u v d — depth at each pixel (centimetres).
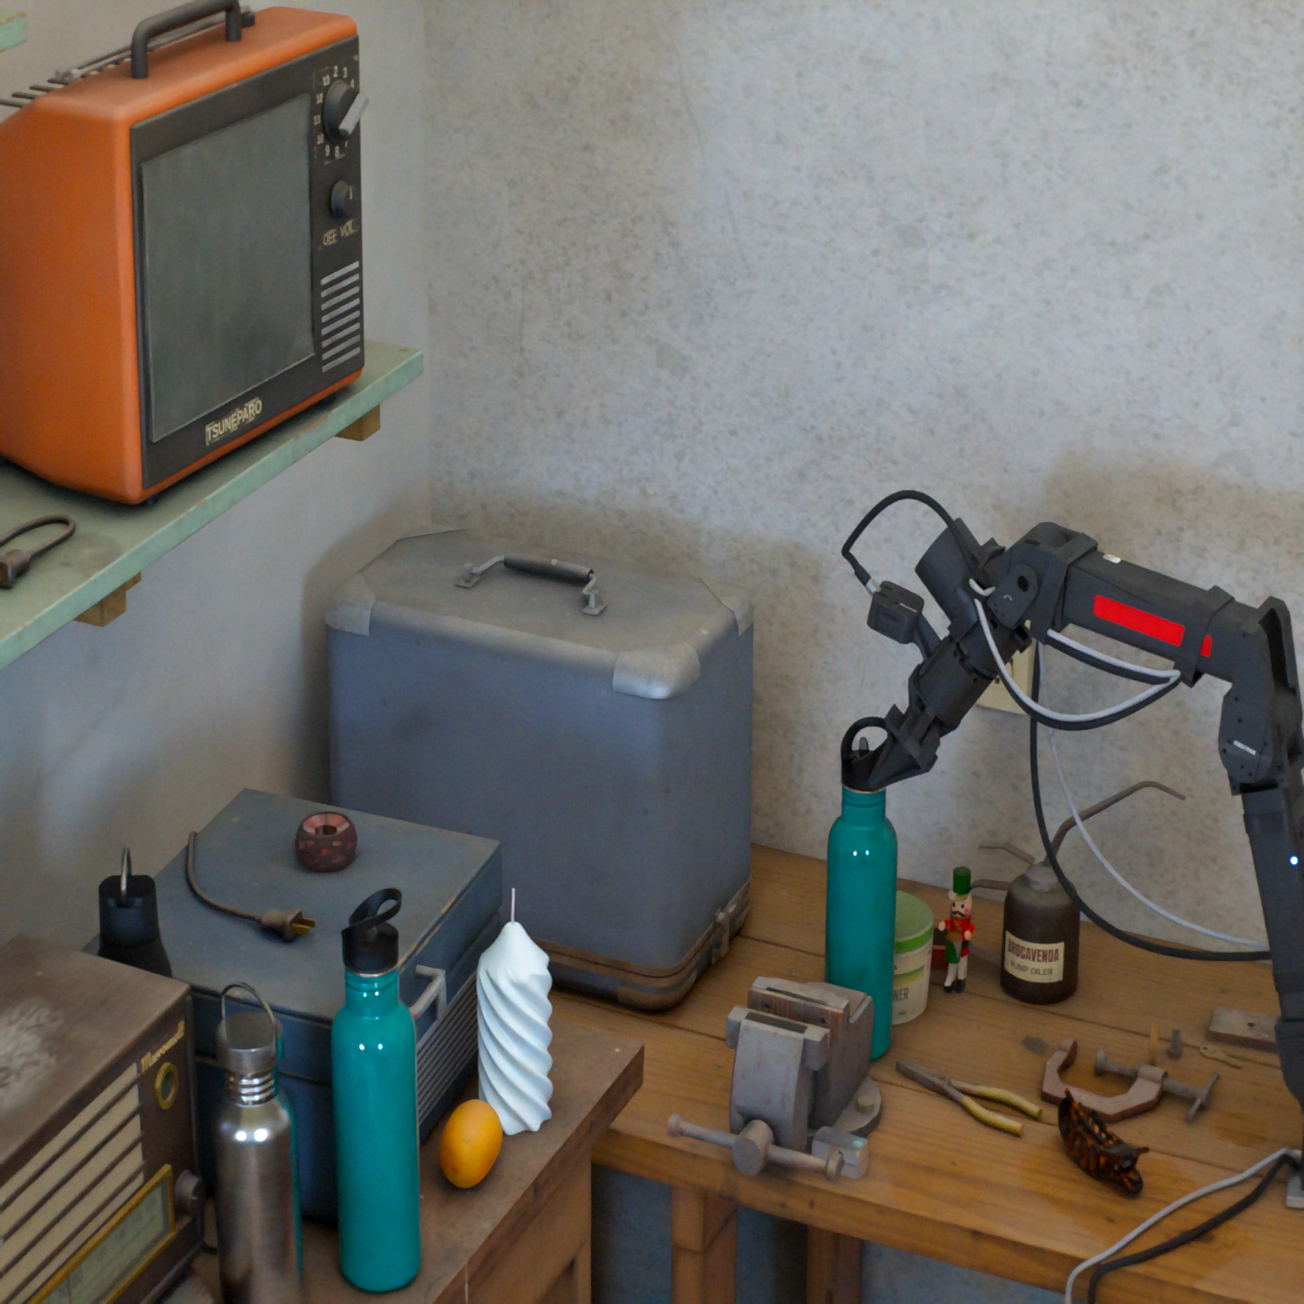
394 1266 257.2
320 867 281.3
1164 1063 312.6
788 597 345.1
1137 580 286.3
